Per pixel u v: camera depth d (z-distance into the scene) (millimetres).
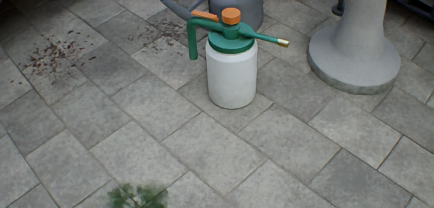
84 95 1164
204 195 919
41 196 919
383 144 992
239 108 1104
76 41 1353
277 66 1218
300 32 1337
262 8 1327
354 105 1094
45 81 1216
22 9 1542
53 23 1446
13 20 1487
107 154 1010
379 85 1098
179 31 1360
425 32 1326
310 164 965
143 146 1025
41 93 1177
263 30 1352
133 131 1061
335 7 1415
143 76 1211
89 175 965
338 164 959
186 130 1058
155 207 898
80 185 943
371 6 1017
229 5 1209
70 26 1422
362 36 1081
